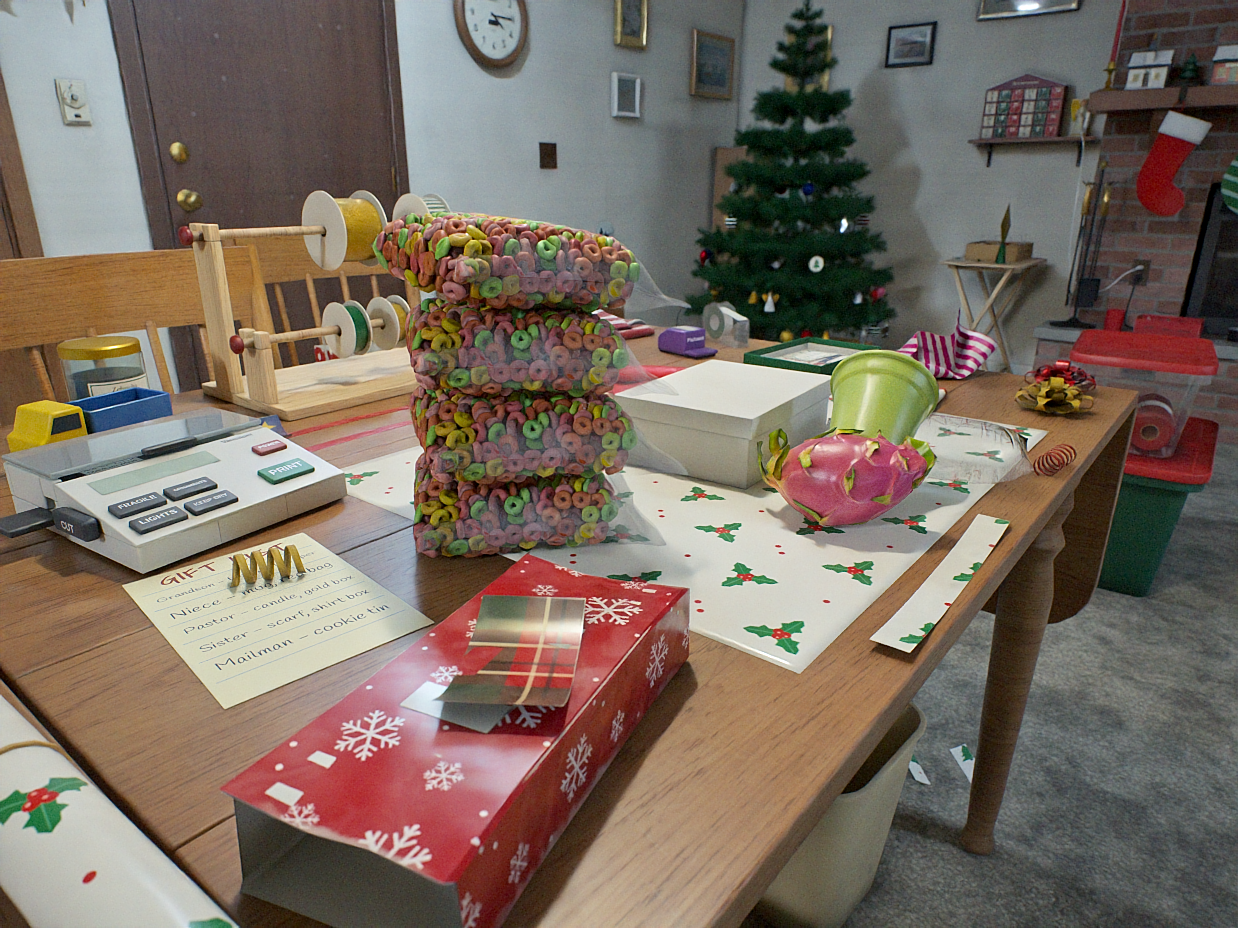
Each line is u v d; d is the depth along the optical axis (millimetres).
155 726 410
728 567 579
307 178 2944
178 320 1108
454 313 544
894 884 1242
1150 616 2010
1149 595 2112
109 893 265
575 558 591
